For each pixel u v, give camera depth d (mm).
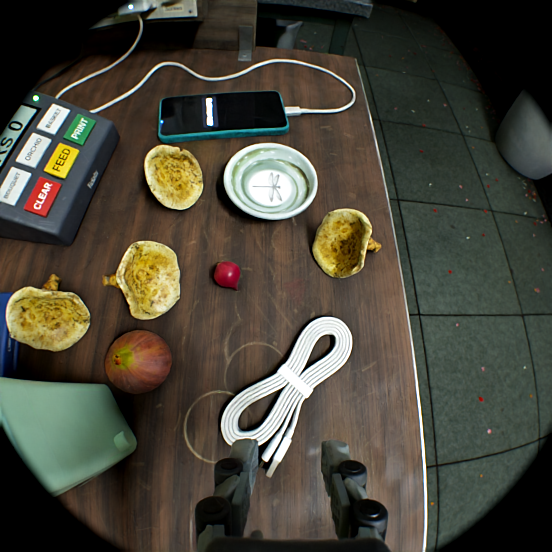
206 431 210
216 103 325
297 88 365
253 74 369
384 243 287
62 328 214
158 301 231
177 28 351
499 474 877
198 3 292
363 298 262
